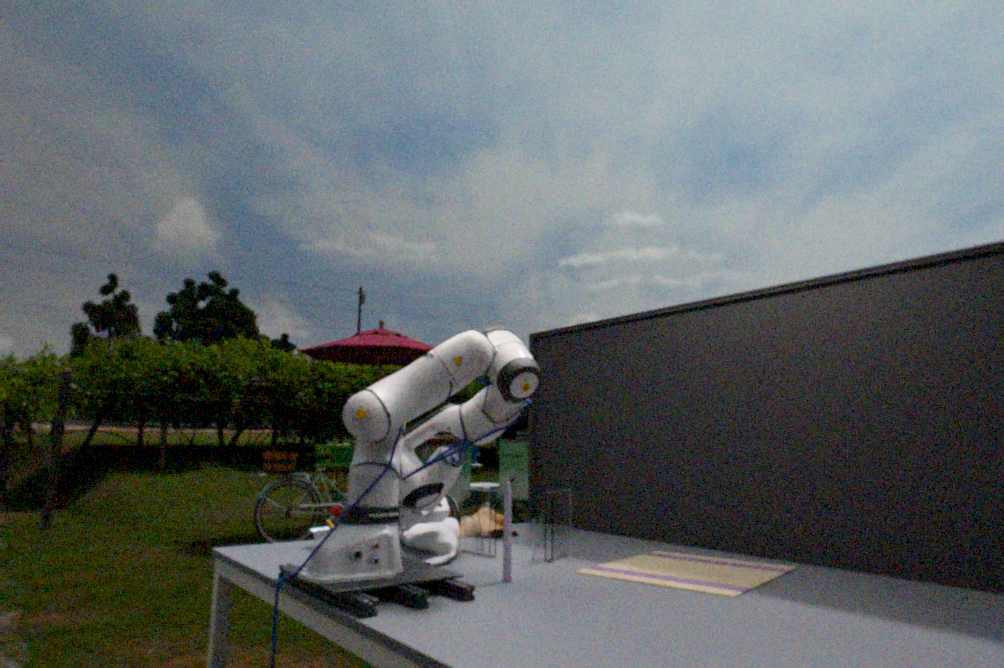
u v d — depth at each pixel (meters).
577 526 2.468
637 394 2.305
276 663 3.080
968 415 1.514
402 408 1.409
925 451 1.576
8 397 12.561
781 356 1.893
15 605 4.101
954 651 1.020
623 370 2.369
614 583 1.500
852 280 1.756
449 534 1.833
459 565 1.703
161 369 10.869
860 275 1.722
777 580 1.554
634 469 2.279
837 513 1.723
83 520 8.535
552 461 2.616
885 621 1.194
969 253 1.530
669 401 2.192
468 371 1.449
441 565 1.701
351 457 8.241
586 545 2.071
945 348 1.566
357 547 1.355
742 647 1.029
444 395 1.457
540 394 2.717
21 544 6.516
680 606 1.290
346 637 1.211
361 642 1.164
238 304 46.066
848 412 1.728
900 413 1.628
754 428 1.936
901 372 1.636
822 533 1.748
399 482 1.468
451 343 1.460
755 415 1.938
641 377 2.299
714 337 2.079
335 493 8.080
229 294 46.224
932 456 1.563
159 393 10.923
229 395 11.386
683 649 1.016
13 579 4.875
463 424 1.567
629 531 2.268
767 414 1.909
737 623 1.170
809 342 1.832
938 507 1.542
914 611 1.270
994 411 1.475
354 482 1.416
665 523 2.152
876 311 1.699
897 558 1.599
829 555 1.727
